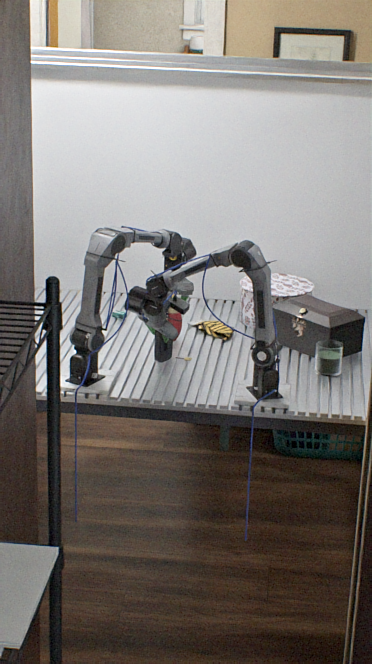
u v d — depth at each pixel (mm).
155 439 4581
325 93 3744
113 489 4170
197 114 3818
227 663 3218
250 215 3916
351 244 3910
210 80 3774
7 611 1373
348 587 3607
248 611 3463
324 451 4440
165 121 3839
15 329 2281
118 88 3819
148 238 3305
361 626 2736
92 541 3820
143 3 6028
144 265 4024
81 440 4550
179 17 6038
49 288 1463
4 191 2100
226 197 3904
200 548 3800
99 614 3422
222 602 3504
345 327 3498
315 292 3984
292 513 4046
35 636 2743
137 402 3187
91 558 3718
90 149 3902
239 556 3761
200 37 5949
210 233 3955
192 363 3448
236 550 3796
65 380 3246
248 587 3588
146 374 3353
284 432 4630
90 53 3750
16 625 1347
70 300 3971
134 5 6036
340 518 4023
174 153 3873
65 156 3921
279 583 3616
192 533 3891
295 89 3751
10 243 2184
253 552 3788
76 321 3220
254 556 3764
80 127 3880
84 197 3964
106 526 3916
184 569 3675
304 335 3535
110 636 3320
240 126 3815
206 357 3499
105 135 3879
